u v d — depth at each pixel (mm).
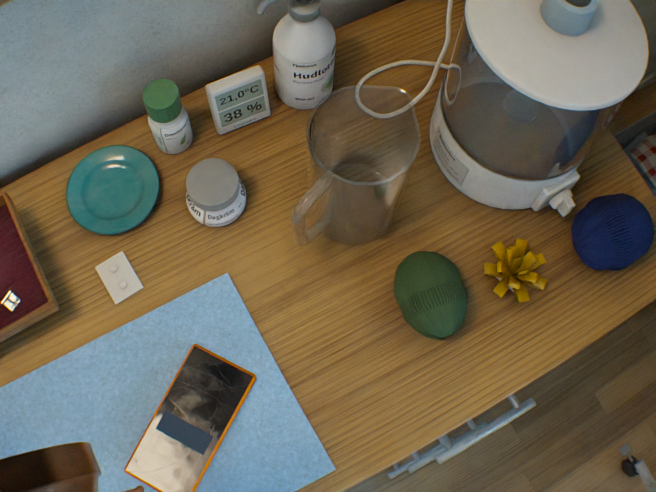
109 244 809
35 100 756
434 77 802
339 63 891
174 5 743
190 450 721
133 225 802
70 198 813
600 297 794
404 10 921
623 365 1642
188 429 728
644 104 1887
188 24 784
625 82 604
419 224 821
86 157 830
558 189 765
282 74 809
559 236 818
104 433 735
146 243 810
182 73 861
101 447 730
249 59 907
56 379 753
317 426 745
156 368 760
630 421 1596
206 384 744
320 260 805
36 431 733
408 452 737
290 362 767
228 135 856
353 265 804
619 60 609
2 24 628
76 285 792
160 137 807
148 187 819
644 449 1572
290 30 750
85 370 757
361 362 768
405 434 743
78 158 845
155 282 795
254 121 856
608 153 856
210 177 781
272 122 862
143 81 834
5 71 688
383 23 913
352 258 807
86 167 827
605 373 1636
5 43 653
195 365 751
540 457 1571
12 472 332
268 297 791
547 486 1548
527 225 822
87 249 806
